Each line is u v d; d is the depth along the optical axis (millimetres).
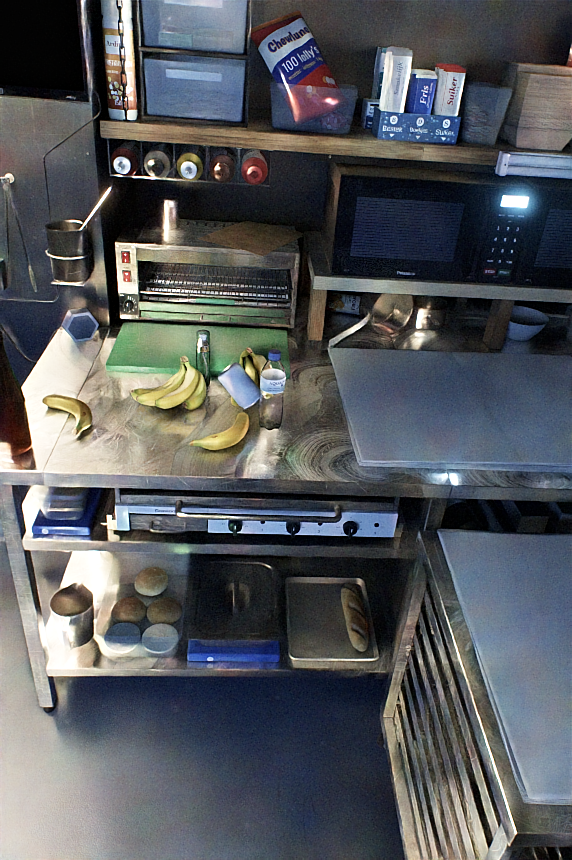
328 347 2063
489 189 1837
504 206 1864
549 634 1250
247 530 1590
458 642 1240
